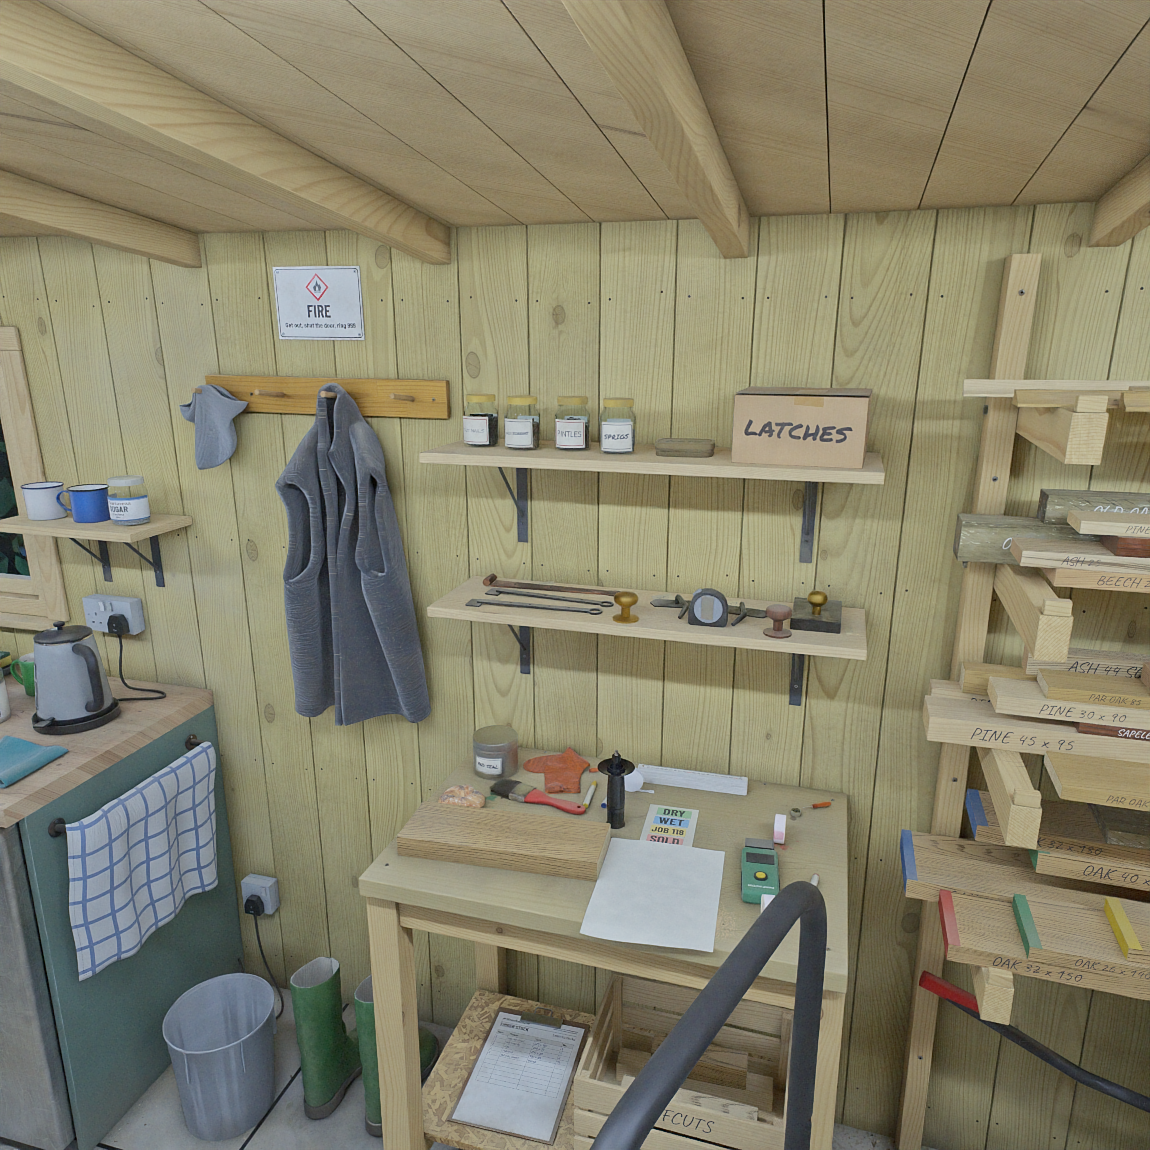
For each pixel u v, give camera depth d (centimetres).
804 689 182.6
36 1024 188.7
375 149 129.2
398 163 135.7
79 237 168.5
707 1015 72.5
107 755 196.8
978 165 128.1
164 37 94.6
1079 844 152.2
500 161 132.6
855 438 146.4
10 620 236.1
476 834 163.6
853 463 147.6
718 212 130.4
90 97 94.1
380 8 85.7
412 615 197.4
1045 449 129.2
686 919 146.5
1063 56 92.0
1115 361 151.2
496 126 117.4
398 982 164.2
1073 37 87.8
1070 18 84.0
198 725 224.4
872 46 90.4
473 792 181.3
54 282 208.4
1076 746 145.7
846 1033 201.8
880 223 155.6
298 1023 202.8
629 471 156.0
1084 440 116.6
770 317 164.9
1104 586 135.3
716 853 164.5
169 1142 205.1
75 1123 199.9
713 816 176.9
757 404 150.3
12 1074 194.9
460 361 184.8
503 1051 200.6
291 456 202.8
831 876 158.1
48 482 215.5
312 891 237.5
